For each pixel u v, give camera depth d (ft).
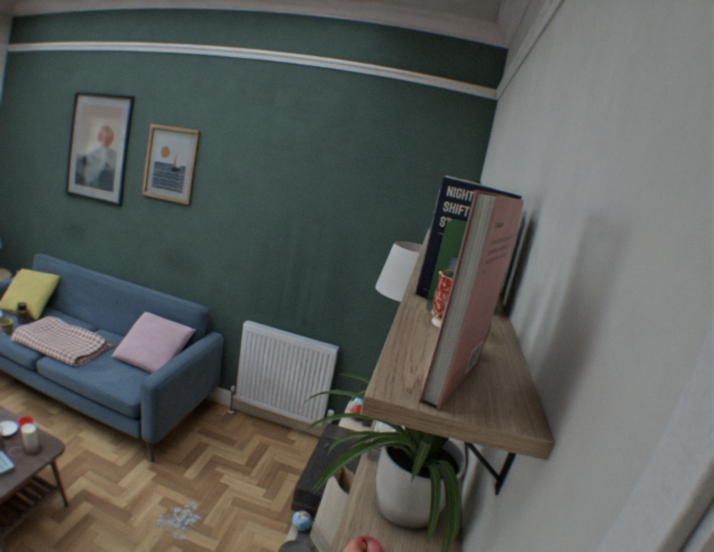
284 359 9.635
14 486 4.910
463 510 2.551
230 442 9.301
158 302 9.571
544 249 2.364
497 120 7.148
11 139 10.311
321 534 4.063
